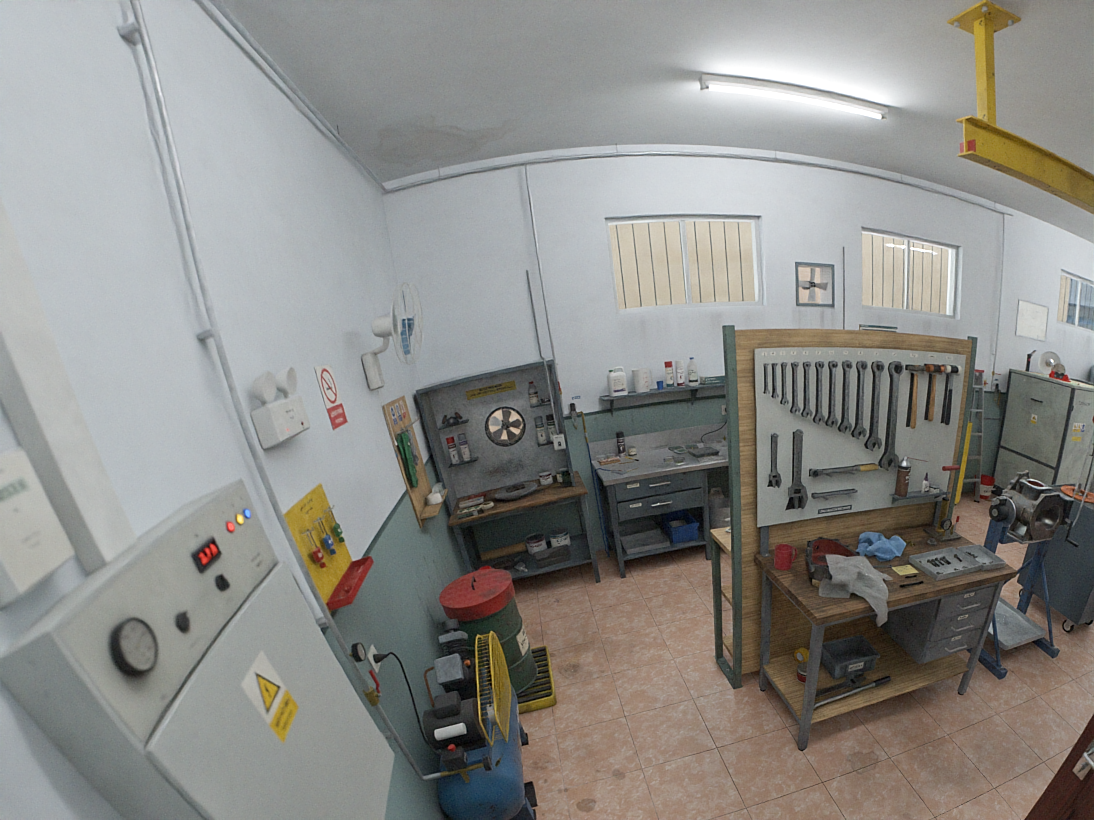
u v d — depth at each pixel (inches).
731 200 111.54
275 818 26.70
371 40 30.06
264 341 40.47
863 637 102.30
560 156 91.82
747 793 88.71
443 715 71.82
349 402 68.52
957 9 28.11
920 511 95.13
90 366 16.32
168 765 18.10
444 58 39.79
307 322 51.70
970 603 83.83
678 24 40.11
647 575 157.38
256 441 40.15
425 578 102.67
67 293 12.86
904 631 93.32
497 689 78.54
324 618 51.07
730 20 38.95
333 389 61.52
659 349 138.06
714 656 121.00
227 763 23.23
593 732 104.64
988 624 89.26
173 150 16.46
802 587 79.81
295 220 43.65
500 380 130.71
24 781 11.90
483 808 74.53
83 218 12.09
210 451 31.98
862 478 85.38
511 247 107.27
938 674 96.99
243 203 30.39
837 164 106.89
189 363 27.47
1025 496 92.07
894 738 94.87
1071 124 49.13
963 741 91.71
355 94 41.48
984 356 162.29
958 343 73.05
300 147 40.10
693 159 100.97
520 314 120.54
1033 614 123.84
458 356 122.80
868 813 82.05
